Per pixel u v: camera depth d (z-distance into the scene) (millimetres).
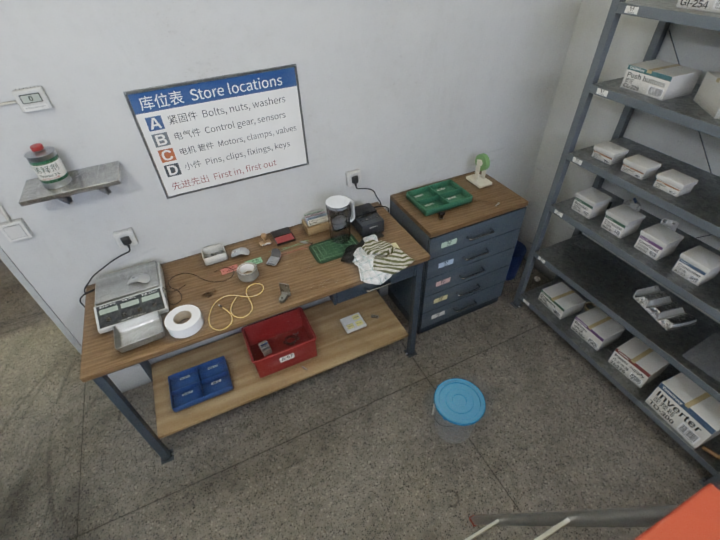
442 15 1988
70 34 1429
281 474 2163
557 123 2699
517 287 3175
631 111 2199
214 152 1895
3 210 1654
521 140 2772
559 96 2620
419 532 1937
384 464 2185
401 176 2499
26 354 2833
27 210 1708
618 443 2225
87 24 1433
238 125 1868
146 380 2600
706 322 2155
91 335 1777
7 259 1785
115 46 1505
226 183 2015
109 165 1711
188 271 2084
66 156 1651
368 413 2413
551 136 2776
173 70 1634
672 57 1971
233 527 1979
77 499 2098
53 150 1525
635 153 2144
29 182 1620
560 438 2258
